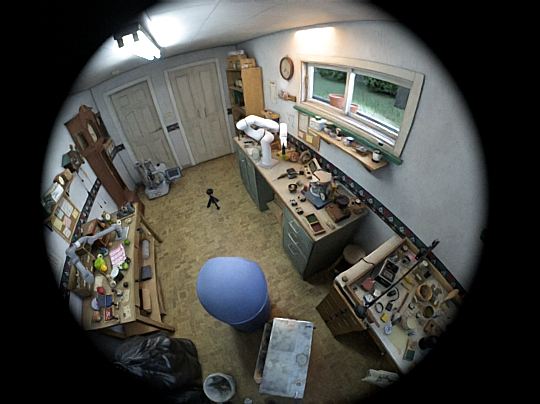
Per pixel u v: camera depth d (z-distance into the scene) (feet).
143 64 6.807
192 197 9.785
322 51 3.745
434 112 2.086
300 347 2.577
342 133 4.505
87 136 4.954
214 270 3.066
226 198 9.525
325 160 5.666
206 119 10.615
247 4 1.796
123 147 9.073
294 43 4.477
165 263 6.838
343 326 3.570
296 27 3.984
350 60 3.151
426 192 2.784
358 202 4.425
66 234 3.523
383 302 2.720
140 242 6.665
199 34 3.608
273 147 7.142
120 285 3.703
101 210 6.057
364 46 2.671
